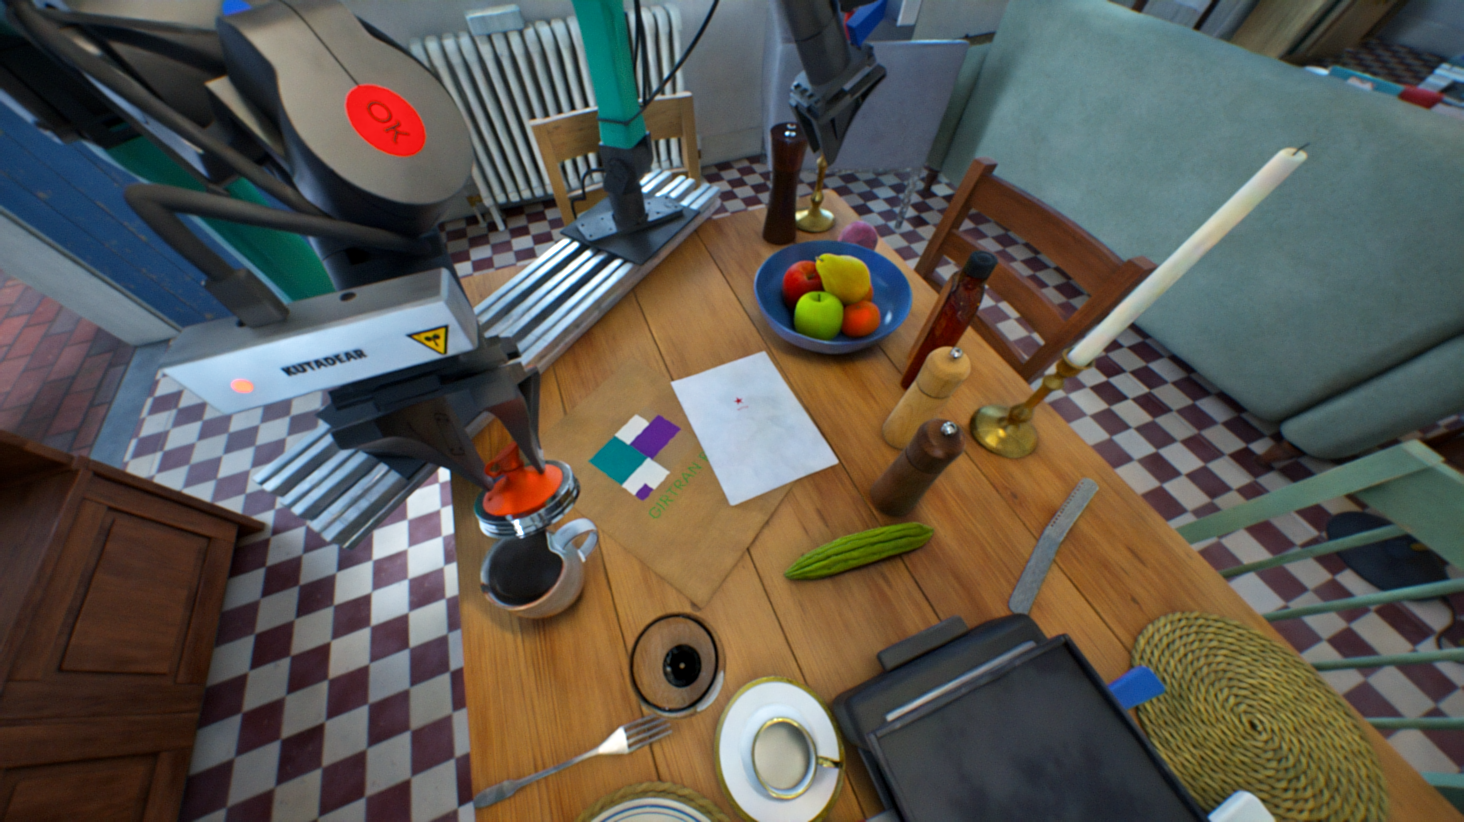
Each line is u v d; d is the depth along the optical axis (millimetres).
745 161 2516
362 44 152
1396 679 1098
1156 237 1434
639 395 664
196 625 1082
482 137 2015
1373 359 1112
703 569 521
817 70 535
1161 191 1386
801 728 378
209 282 135
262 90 153
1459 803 473
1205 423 1515
